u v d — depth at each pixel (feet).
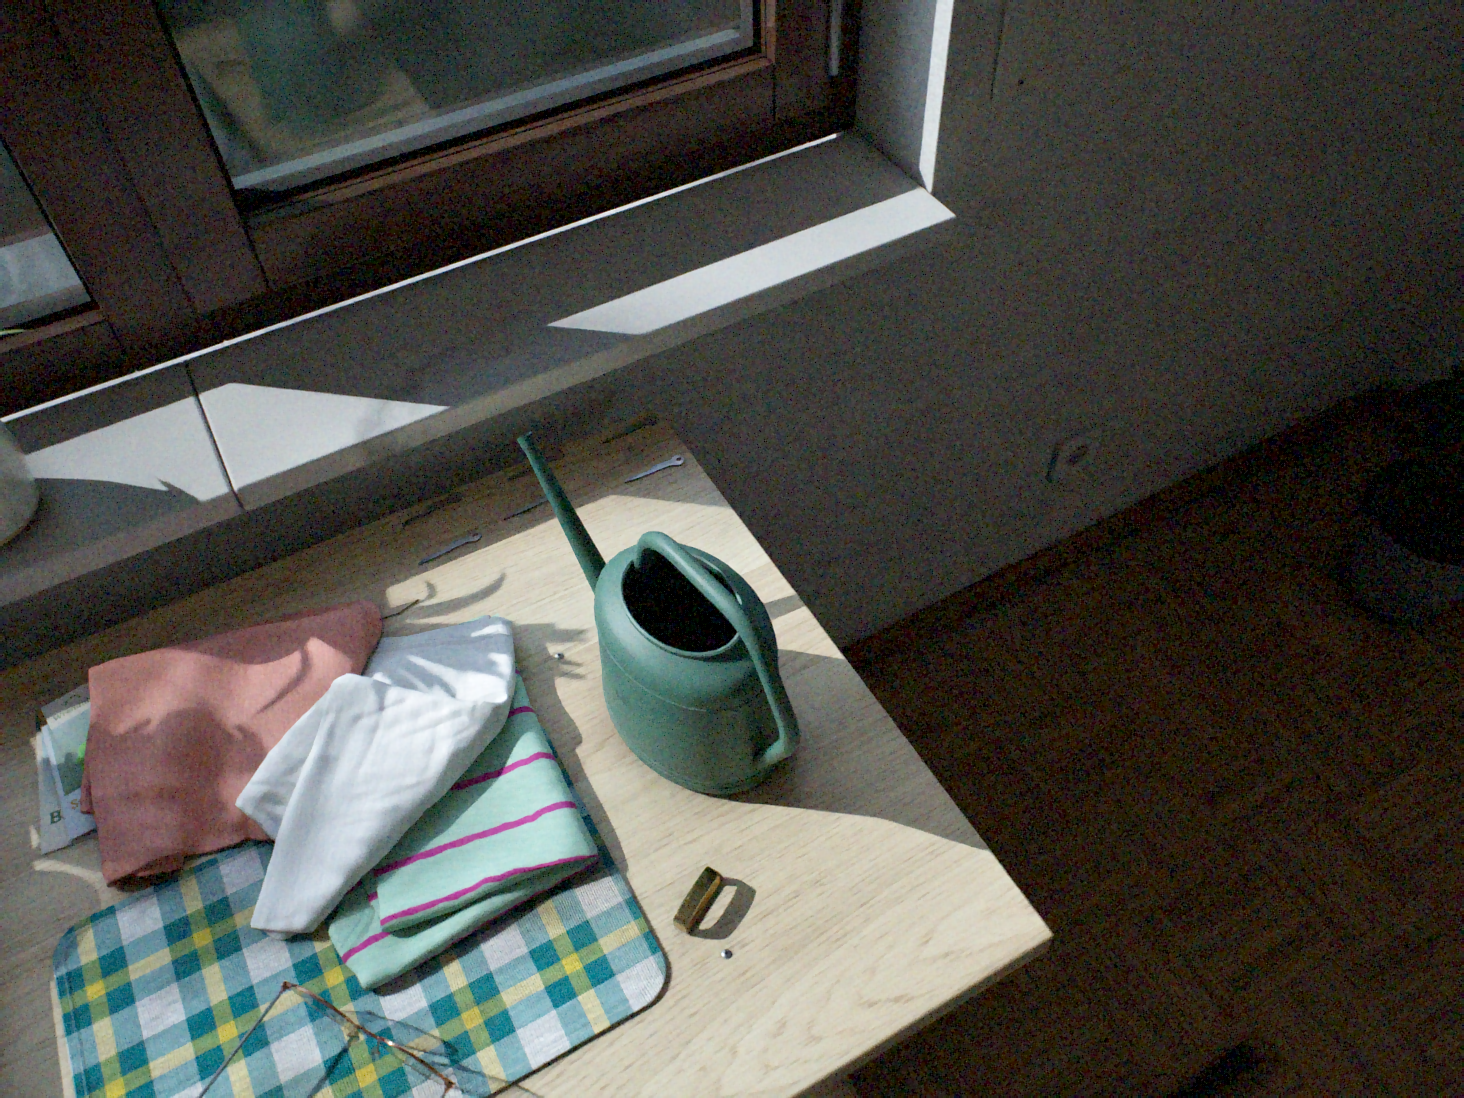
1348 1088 4.651
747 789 2.802
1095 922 5.112
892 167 4.000
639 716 2.699
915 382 4.593
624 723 2.815
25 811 2.845
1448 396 4.992
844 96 4.044
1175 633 6.082
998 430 5.142
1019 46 3.633
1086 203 4.367
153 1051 2.463
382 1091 2.398
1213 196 4.750
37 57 2.758
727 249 3.729
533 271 3.686
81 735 2.950
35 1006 2.541
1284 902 5.145
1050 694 5.866
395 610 3.201
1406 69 4.826
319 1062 2.439
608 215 3.870
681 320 3.514
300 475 3.187
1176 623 6.122
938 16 3.505
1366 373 6.721
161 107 2.900
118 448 3.228
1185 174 4.554
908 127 3.878
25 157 2.890
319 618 3.078
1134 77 4.028
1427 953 4.983
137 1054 2.460
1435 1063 4.701
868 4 3.801
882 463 4.862
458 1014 2.493
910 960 2.549
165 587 3.426
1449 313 6.384
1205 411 6.024
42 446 3.242
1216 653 5.994
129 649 3.149
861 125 4.133
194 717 2.886
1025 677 5.935
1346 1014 4.833
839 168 4.006
